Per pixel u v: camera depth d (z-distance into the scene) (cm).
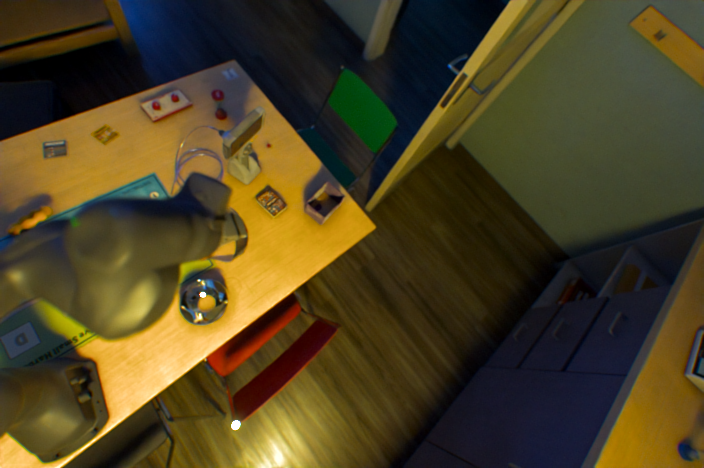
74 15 176.1
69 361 73.6
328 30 254.7
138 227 30.3
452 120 162.8
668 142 141.9
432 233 203.7
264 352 154.4
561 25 147.2
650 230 166.0
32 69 182.4
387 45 264.8
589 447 88.7
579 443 91.8
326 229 104.8
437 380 168.7
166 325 83.4
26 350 74.5
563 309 158.1
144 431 97.1
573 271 203.8
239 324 87.7
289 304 121.5
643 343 102.8
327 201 109.0
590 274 200.5
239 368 149.3
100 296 31.7
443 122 140.1
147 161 99.4
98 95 185.9
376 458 148.4
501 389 138.4
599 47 142.2
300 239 101.4
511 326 191.4
